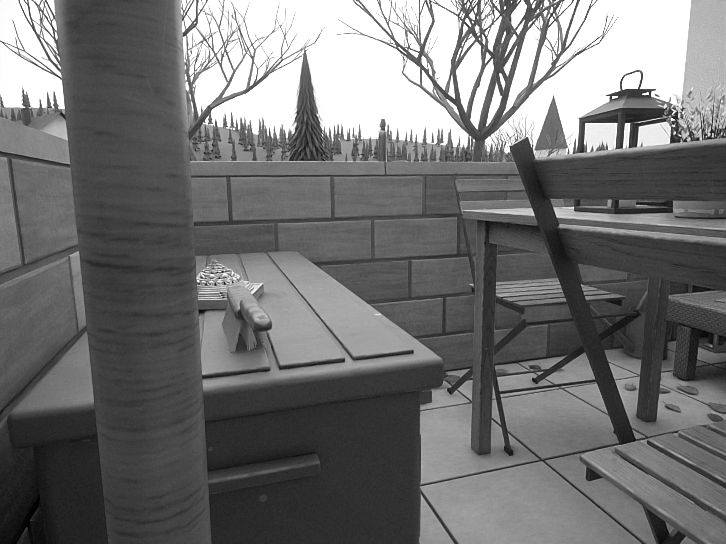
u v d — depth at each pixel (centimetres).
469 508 117.6
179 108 15.7
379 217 186.0
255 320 50.8
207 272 88.7
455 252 197.7
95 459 51.3
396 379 59.1
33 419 47.8
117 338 15.5
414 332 198.1
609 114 104.1
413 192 188.1
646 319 156.2
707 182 35.4
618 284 225.9
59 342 82.0
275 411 56.4
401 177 185.6
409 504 64.1
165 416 16.5
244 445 56.0
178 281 16.3
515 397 179.5
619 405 61.8
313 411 57.8
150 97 14.8
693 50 248.8
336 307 85.5
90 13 13.8
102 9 13.8
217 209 167.6
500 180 169.0
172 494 17.0
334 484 60.3
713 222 76.0
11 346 63.7
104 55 14.0
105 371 15.8
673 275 42.8
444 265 197.2
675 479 53.3
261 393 54.3
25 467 65.6
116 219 14.8
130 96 14.4
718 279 38.9
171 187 15.7
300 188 174.9
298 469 55.9
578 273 164.9
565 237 53.6
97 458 51.3
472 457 139.9
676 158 36.6
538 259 210.3
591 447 144.2
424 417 164.8
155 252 15.5
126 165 14.7
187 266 16.6
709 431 63.6
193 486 17.8
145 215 15.1
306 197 176.1
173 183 15.7
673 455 58.7
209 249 168.9
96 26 13.8
